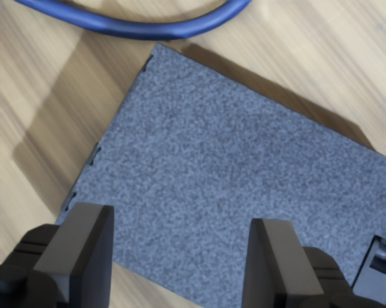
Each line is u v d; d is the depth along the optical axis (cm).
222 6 29.3
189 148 23.9
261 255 9.8
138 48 29.0
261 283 9.5
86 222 10.1
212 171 23.7
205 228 23.1
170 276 22.4
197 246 22.9
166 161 23.7
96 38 29.0
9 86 27.9
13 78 28.0
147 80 24.5
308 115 29.0
